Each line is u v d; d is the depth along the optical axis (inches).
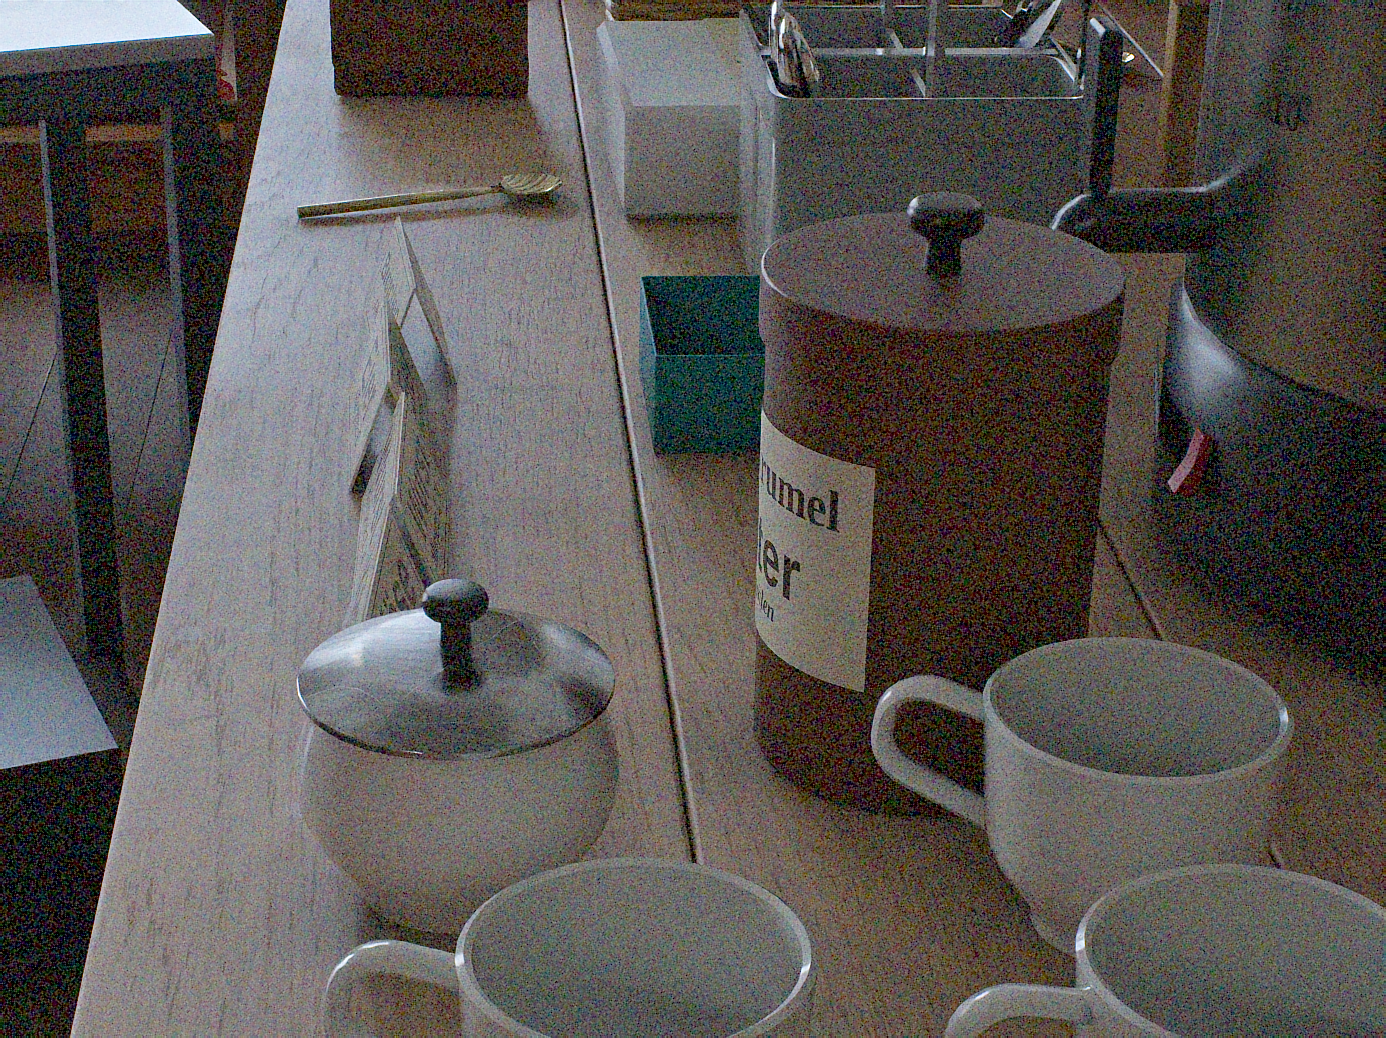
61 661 81.52
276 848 31.06
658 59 53.71
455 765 28.13
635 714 34.08
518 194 52.06
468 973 24.19
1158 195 36.08
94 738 77.35
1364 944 25.61
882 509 30.39
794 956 25.01
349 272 48.64
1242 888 26.08
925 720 31.35
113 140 101.18
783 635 31.93
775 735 32.60
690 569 37.88
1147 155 55.99
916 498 30.23
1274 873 26.00
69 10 69.08
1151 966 26.19
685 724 33.87
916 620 30.83
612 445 41.78
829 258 31.37
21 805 76.31
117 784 77.28
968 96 46.64
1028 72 46.55
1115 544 38.95
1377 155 32.87
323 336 45.74
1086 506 31.29
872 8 49.16
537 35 63.68
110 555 89.27
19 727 77.84
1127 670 30.41
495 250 49.86
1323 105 33.33
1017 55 46.45
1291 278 34.43
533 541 38.61
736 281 44.17
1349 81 32.92
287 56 61.59
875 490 30.33
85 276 85.27
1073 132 44.20
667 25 56.11
